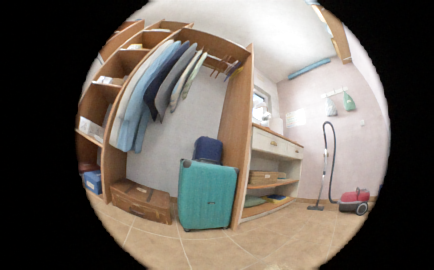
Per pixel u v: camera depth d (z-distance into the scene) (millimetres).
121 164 483
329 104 985
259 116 1765
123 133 360
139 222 239
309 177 1159
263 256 221
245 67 1068
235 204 637
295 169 1396
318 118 1234
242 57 1117
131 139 445
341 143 802
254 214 760
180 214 443
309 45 867
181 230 407
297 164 1392
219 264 163
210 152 883
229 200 607
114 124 307
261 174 945
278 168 1693
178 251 186
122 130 353
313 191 1003
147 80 434
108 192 181
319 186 949
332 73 884
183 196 470
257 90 1912
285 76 1934
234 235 485
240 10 591
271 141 961
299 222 546
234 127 929
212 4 450
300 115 1566
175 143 975
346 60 442
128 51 288
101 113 339
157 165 829
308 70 1369
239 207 605
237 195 652
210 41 867
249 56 1063
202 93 1215
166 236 270
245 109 847
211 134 1202
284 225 571
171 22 533
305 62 1317
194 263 135
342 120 814
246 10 578
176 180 908
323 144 1093
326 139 1009
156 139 868
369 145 313
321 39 569
